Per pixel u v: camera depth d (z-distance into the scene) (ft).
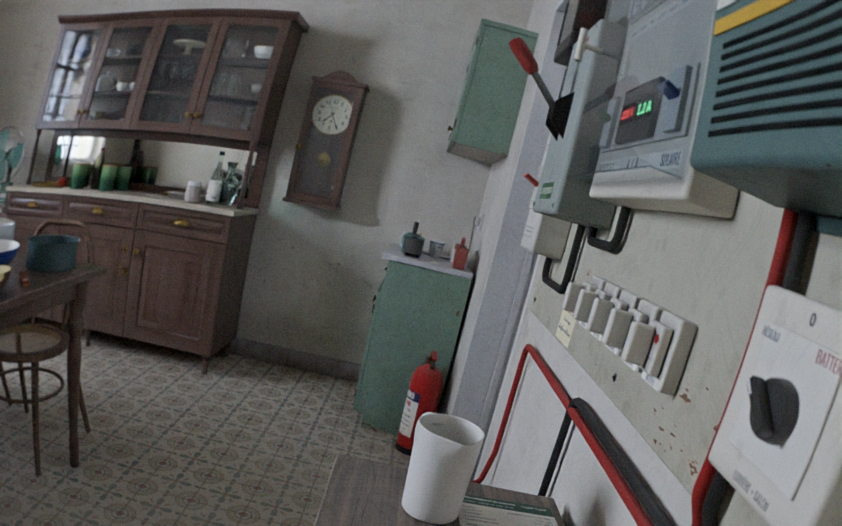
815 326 0.980
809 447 0.930
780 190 1.134
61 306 9.518
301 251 10.943
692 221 1.990
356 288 11.207
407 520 2.386
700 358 1.784
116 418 7.690
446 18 9.455
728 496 1.461
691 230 1.989
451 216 10.780
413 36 9.580
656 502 1.910
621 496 2.149
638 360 1.935
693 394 1.787
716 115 1.196
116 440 7.128
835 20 0.689
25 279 4.341
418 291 8.964
